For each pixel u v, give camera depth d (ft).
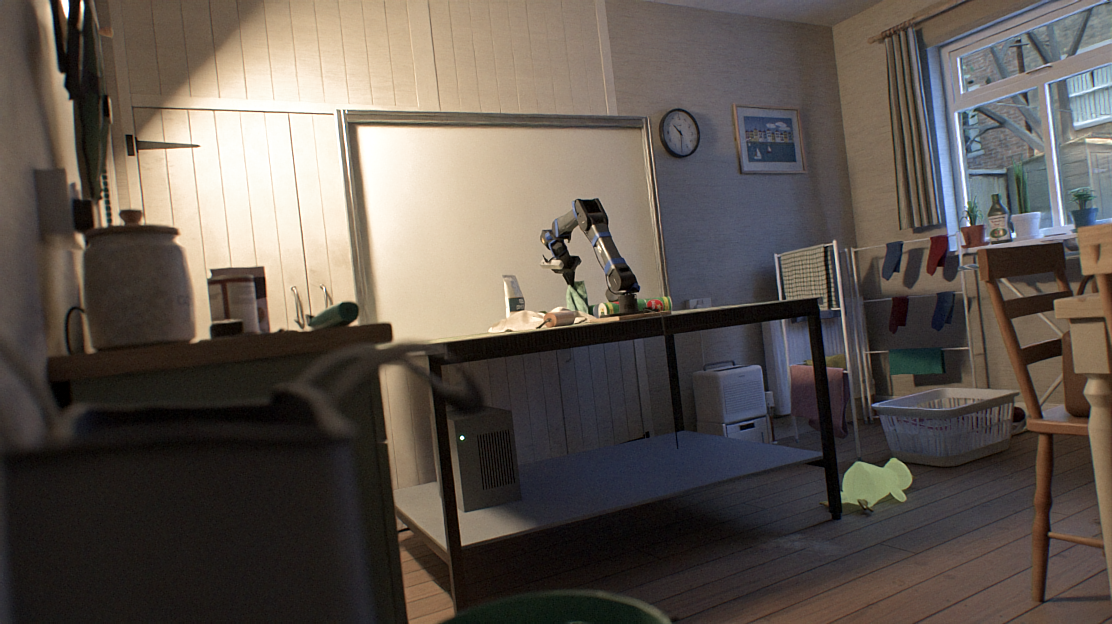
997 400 10.300
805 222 13.998
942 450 10.165
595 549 8.254
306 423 1.402
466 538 6.704
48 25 4.014
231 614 0.890
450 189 9.825
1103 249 3.779
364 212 9.310
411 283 9.529
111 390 2.880
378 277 9.347
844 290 14.425
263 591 0.905
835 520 8.312
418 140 9.666
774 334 12.997
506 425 7.895
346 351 1.688
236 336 3.223
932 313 13.373
